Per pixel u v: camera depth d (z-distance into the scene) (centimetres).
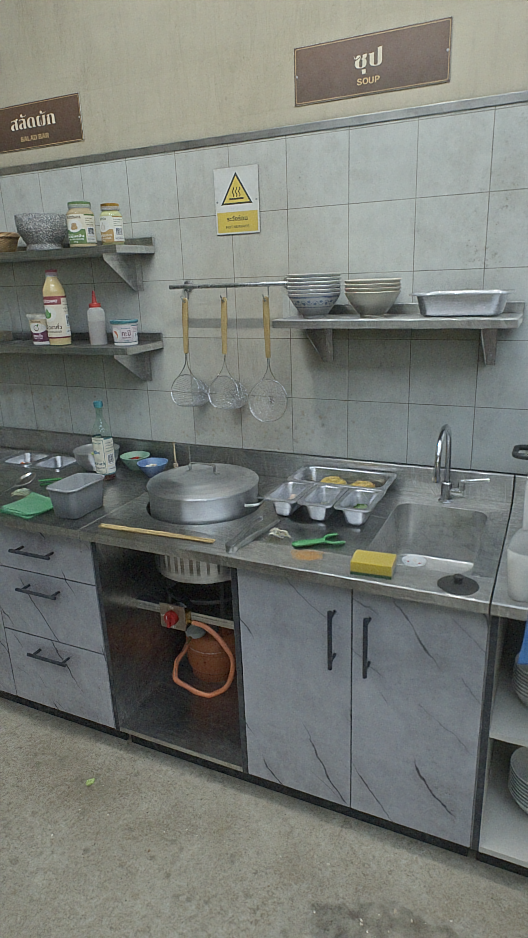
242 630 172.5
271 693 174.7
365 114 176.1
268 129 188.8
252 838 178.1
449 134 169.0
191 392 224.5
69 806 191.4
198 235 209.3
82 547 190.2
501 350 179.3
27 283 246.8
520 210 167.0
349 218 186.6
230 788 195.7
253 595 167.3
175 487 187.8
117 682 204.3
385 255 185.3
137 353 228.5
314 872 167.2
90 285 234.1
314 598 159.1
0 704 239.1
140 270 222.4
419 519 193.6
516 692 156.4
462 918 153.9
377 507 190.6
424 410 193.9
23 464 248.6
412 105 171.4
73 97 214.6
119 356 219.2
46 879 168.3
